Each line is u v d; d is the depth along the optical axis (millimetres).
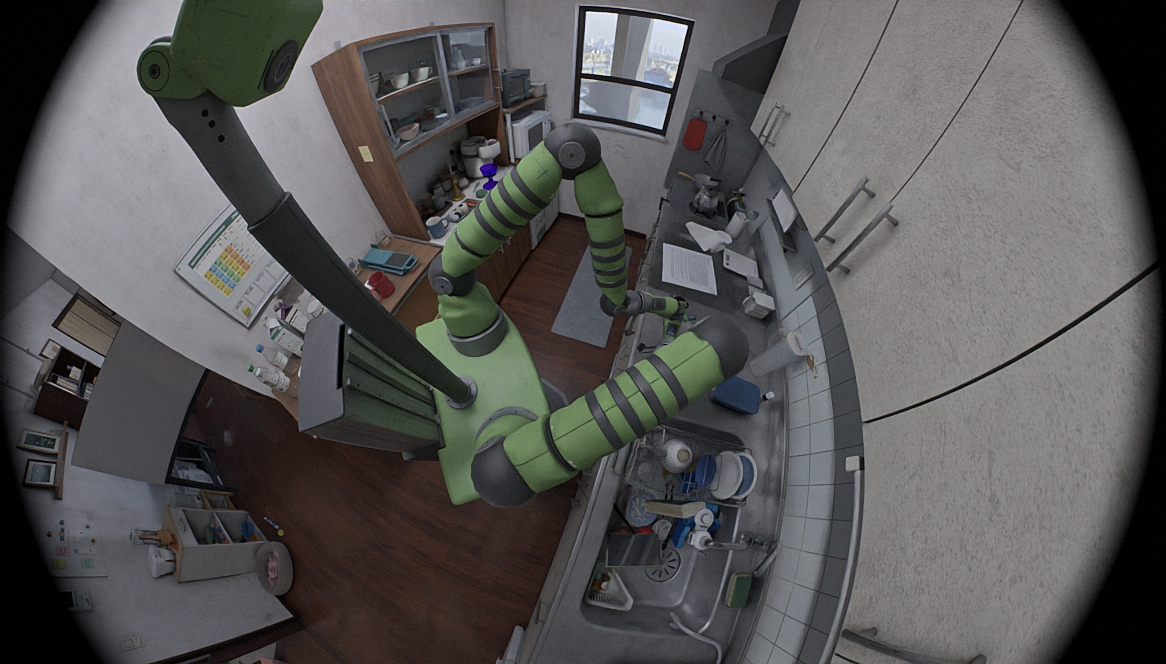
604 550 727
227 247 392
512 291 2080
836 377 571
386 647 667
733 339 317
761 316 1033
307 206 672
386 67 654
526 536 1219
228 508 714
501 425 454
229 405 1217
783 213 722
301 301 780
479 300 618
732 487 624
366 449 1350
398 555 1045
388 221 1096
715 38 901
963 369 100
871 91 203
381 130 641
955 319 117
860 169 285
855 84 239
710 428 802
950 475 81
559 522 1275
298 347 733
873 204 262
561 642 436
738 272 1168
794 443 659
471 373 635
